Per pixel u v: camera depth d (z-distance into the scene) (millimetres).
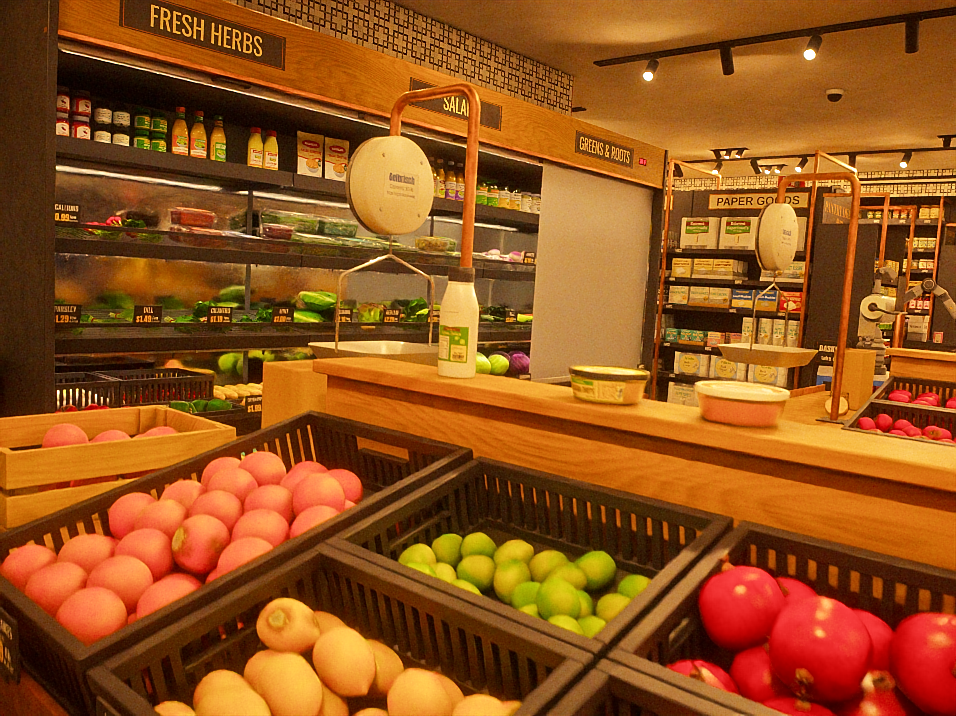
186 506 1143
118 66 2689
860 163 8569
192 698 861
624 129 7579
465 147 3988
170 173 3478
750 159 8703
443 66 4776
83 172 3197
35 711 846
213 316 3140
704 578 820
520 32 4832
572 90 5780
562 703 662
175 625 835
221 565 956
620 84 5923
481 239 5078
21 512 1208
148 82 2909
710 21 4423
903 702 669
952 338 8692
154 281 3479
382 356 1889
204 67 2647
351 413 1451
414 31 4570
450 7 4454
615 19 4493
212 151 3295
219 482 1152
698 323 7504
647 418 1028
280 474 1233
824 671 654
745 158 8683
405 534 1078
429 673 748
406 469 1294
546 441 1161
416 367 1448
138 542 1001
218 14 2667
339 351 1957
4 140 2527
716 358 7003
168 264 3519
